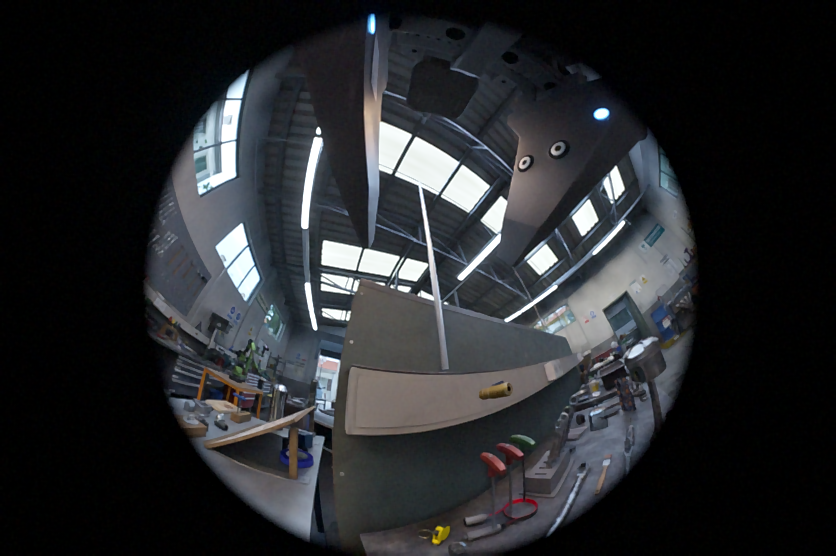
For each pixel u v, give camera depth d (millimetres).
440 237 3790
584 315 3264
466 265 3118
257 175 1172
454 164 2269
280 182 1615
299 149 1353
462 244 3798
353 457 165
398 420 192
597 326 2734
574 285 3839
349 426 153
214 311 1011
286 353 4484
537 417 428
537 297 4145
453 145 1972
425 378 267
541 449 272
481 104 1281
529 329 869
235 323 1593
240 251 1468
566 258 3440
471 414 251
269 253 2518
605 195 1628
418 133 1717
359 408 179
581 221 2622
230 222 1047
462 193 2822
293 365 4398
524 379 399
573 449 164
